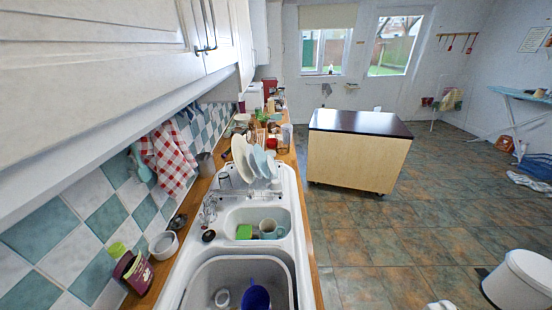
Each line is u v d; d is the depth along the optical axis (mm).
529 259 1038
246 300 620
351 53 3240
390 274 1347
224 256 659
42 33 138
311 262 610
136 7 228
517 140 2472
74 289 416
